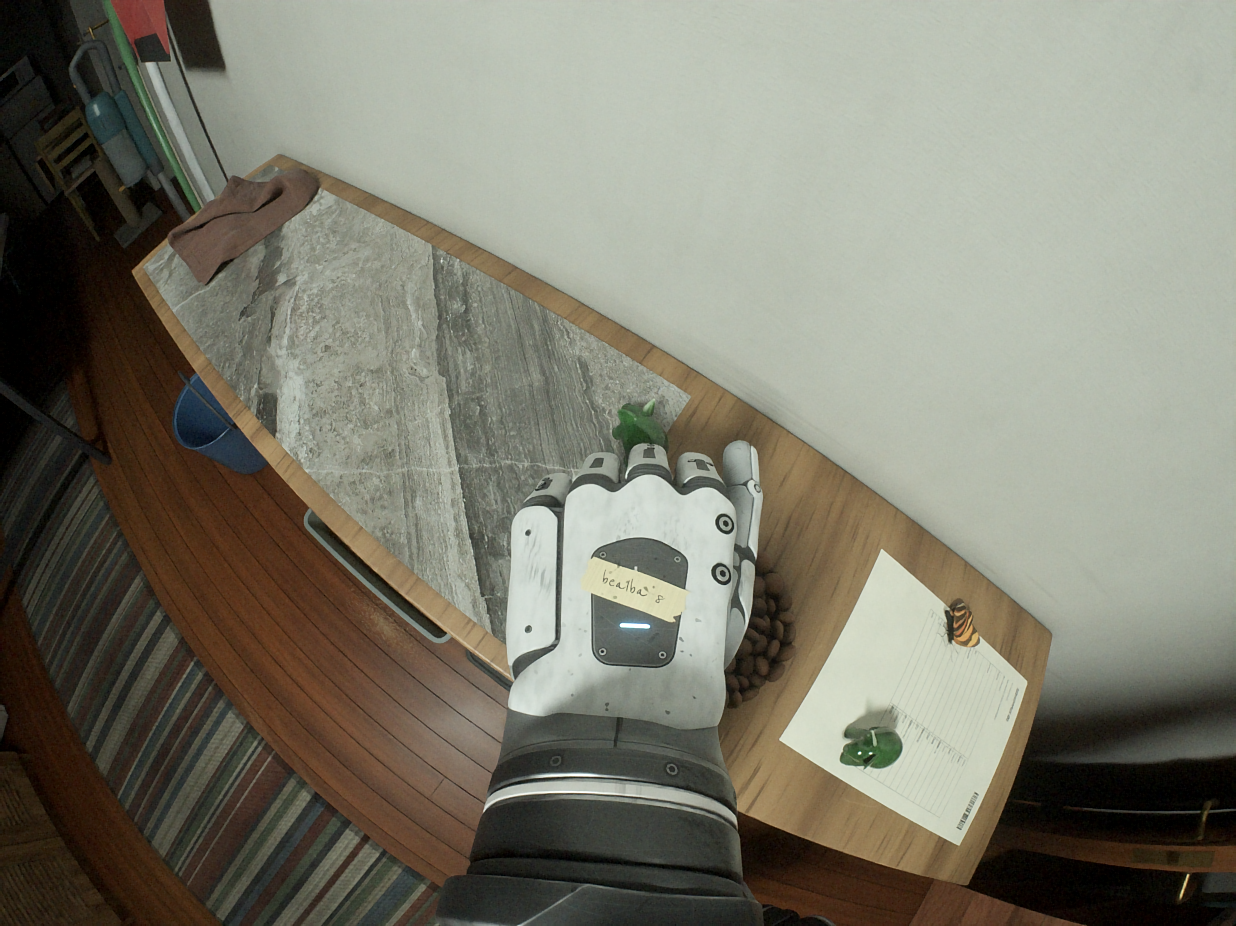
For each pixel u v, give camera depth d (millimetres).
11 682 531
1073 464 194
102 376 1150
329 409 304
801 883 821
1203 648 148
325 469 285
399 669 986
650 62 185
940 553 321
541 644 120
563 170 277
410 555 271
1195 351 94
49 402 1036
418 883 732
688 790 74
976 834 212
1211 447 105
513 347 346
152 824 573
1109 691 282
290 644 954
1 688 489
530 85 230
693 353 353
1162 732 233
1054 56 74
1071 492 206
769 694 263
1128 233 98
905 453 291
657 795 70
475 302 361
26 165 1142
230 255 352
